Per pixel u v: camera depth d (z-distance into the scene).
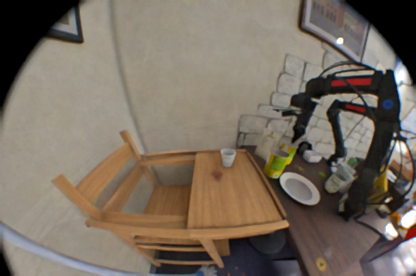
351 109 0.281
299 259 0.182
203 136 0.659
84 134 0.244
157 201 0.528
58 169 0.164
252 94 0.486
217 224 0.237
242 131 0.637
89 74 0.191
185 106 0.522
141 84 0.406
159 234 0.204
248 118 0.579
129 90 0.413
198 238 0.213
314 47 0.253
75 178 0.223
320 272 0.141
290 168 0.447
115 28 0.174
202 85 0.452
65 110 0.156
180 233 0.209
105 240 0.316
